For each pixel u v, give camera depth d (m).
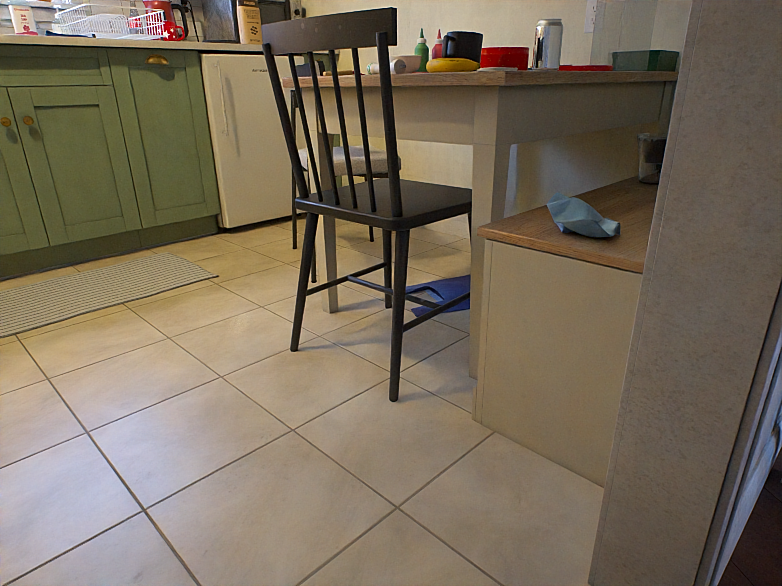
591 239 0.947
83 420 1.227
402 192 1.428
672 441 0.642
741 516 0.825
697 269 0.567
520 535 0.898
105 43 2.091
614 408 0.934
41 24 2.424
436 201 1.314
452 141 1.201
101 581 0.827
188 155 2.489
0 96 1.931
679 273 0.581
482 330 1.106
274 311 1.800
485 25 2.225
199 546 0.887
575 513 0.942
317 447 1.125
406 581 0.819
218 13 2.773
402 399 1.289
